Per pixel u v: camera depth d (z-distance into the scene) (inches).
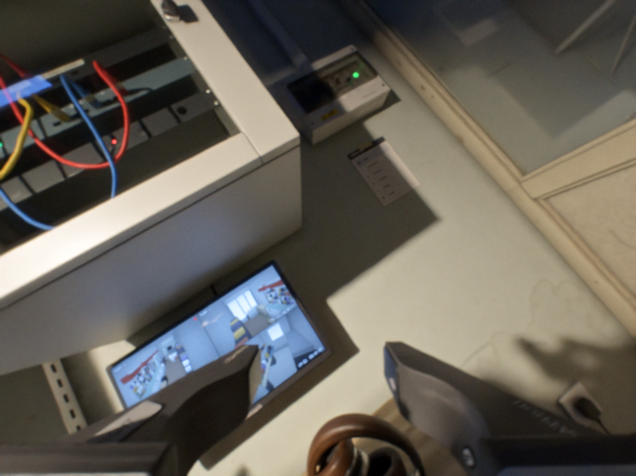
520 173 27.31
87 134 16.38
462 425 2.80
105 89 17.72
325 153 29.17
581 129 32.42
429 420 3.22
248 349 4.17
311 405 22.61
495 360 24.59
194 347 19.45
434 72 30.12
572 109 33.16
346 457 13.71
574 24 32.80
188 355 19.29
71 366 22.20
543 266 27.36
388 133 30.41
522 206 28.39
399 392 3.61
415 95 32.11
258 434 21.80
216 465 21.06
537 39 36.01
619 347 25.67
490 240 27.74
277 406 22.42
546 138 31.71
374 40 33.29
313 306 24.78
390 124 30.75
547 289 26.74
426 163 29.69
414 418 3.38
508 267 27.08
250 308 20.43
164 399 2.85
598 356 25.31
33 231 16.37
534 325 25.69
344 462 13.56
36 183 14.38
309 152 29.07
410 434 17.36
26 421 21.00
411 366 3.45
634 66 35.87
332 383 23.17
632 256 22.94
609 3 29.10
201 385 3.12
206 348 19.49
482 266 26.92
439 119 31.40
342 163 28.98
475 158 30.15
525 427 2.28
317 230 26.77
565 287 26.92
